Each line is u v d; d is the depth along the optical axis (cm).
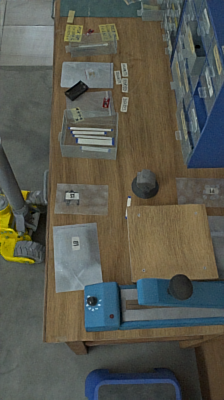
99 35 111.1
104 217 83.4
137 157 91.4
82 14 114.8
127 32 112.3
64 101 98.6
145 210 77.9
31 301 151.4
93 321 65.6
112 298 66.5
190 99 90.2
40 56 216.2
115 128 95.2
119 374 127.2
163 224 76.6
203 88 77.3
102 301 66.3
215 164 89.3
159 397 118.0
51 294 75.0
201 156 85.6
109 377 121.1
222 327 73.5
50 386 137.4
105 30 112.2
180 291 55.4
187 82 93.4
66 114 96.6
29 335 145.3
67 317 73.0
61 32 110.9
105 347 144.6
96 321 65.3
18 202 132.8
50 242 80.1
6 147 185.8
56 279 76.4
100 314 65.5
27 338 144.8
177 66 98.0
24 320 147.9
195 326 73.3
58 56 106.2
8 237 153.0
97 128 94.7
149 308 68.5
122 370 141.0
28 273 156.7
